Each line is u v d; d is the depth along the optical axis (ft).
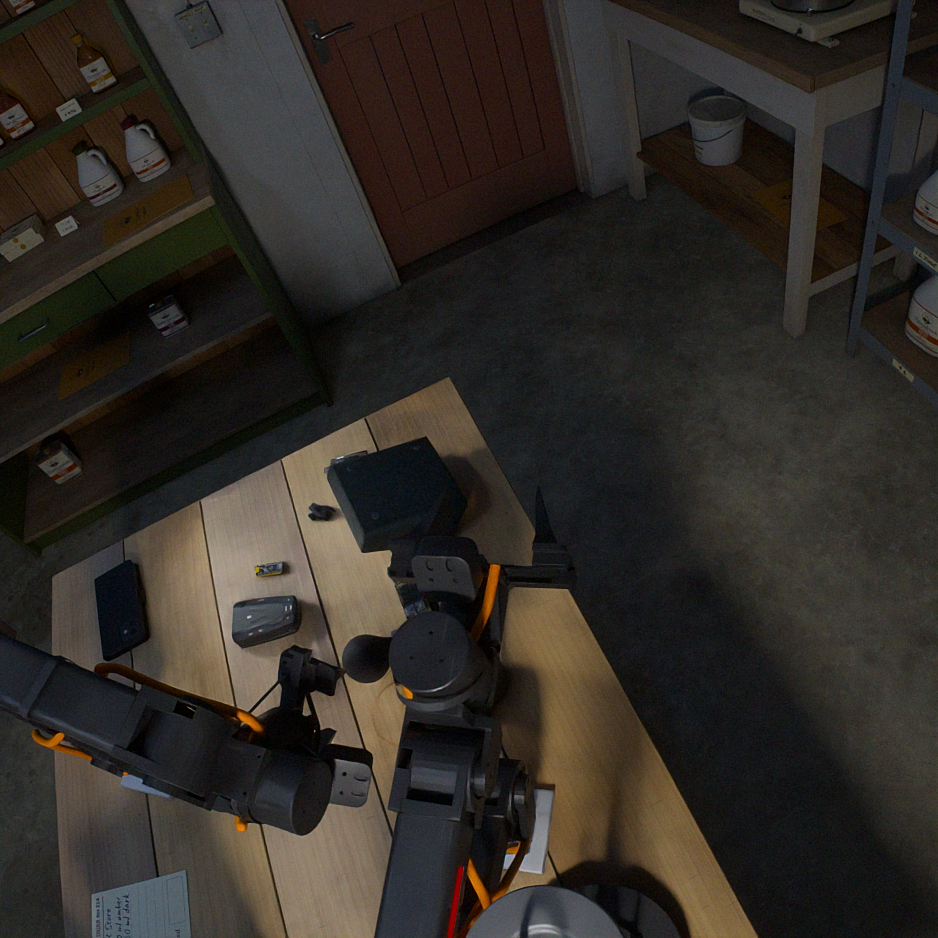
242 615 3.163
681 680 5.386
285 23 6.505
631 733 2.514
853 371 6.607
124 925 2.531
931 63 4.429
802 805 4.600
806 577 5.571
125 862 2.697
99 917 2.572
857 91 5.109
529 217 9.453
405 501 3.075
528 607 2.927
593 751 2.513
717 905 2.097
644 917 2.048
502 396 7.645
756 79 5.493
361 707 2.859
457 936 1.686
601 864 2.275
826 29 4.960
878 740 4.690
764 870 4.429
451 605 1.928
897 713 4.754
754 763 4.867
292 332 7.525
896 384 6.381
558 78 8.246
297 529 3.505
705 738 5.076
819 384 6.631
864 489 5.864
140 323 7.777
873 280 7.220
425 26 7.379
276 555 3.445
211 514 3.729
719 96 7.749
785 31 5.310
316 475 3.684
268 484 3.741
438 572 1.764
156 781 1.598
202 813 2.750
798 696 5.050
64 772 3.027
